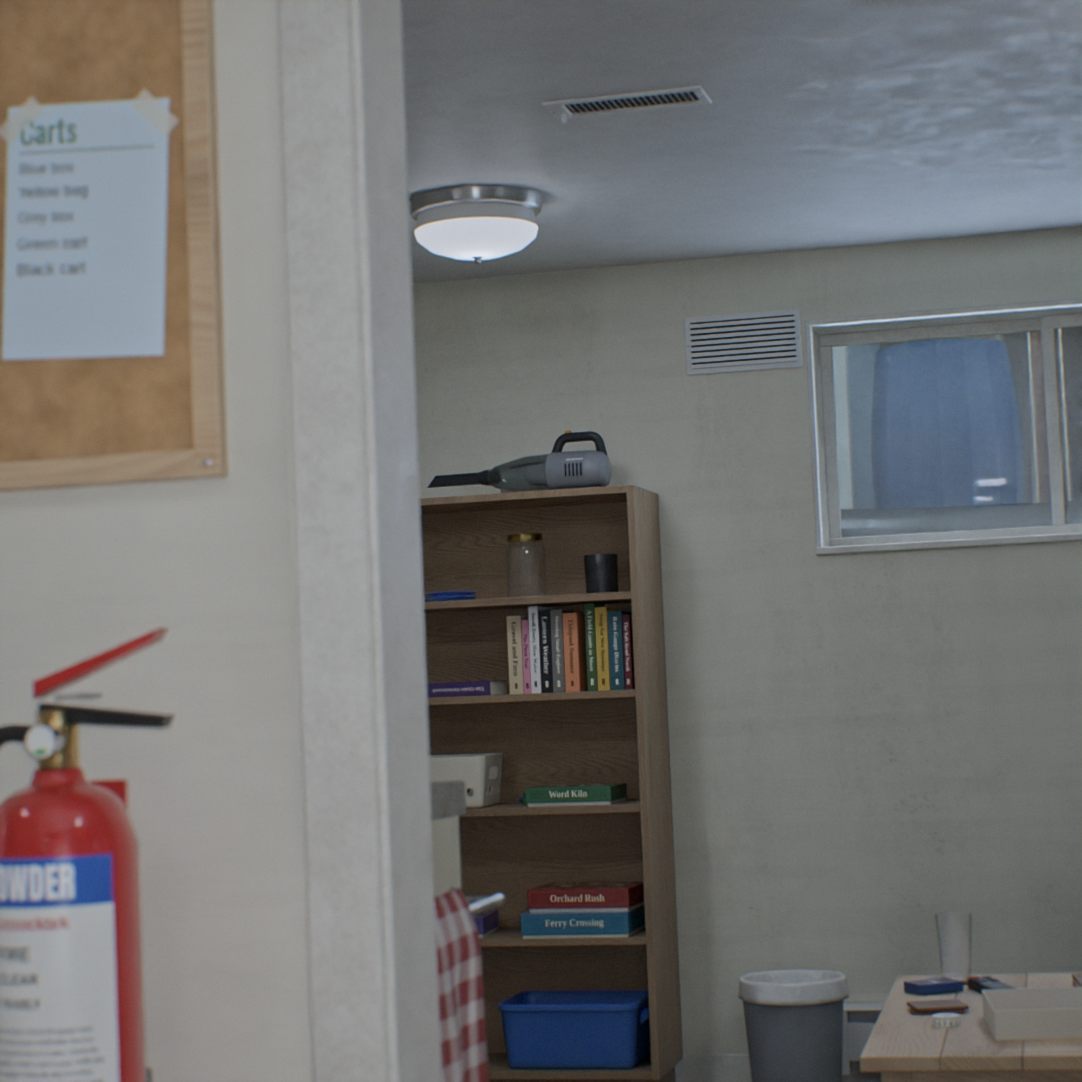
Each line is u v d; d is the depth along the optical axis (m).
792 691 5.691
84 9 1.938
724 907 5.702
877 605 5.650
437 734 5.895
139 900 1.812
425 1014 1.906
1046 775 5.523
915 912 5.583
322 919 1.837
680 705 5.760
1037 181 5.044
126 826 1.804
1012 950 5.519
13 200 1.943
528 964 5.799
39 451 1.924
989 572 5.586
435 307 5.985
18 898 1.754
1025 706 5.545
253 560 1.882
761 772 5.698
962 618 5.596
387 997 1.831
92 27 1.935
